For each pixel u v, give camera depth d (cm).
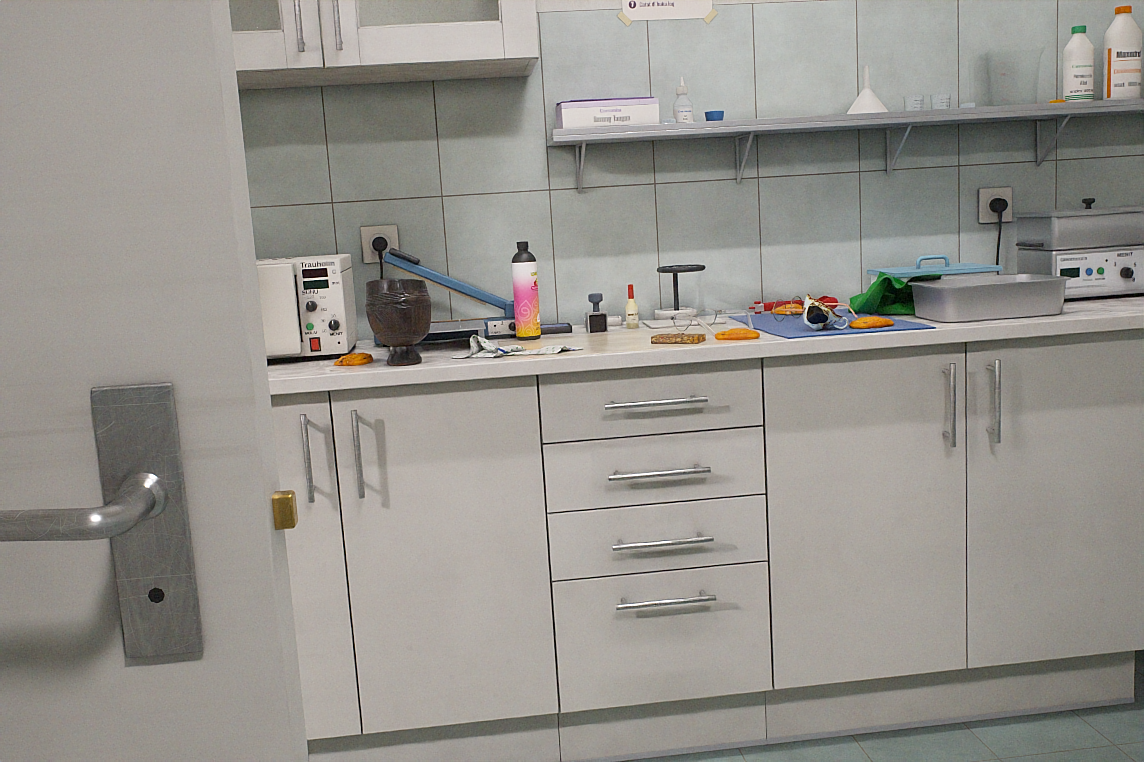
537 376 212.2
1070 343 221.6
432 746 225.9
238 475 58.9
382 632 214.3
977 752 225.6
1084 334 221.6
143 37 55.1
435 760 226.4
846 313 248.7
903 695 236.4
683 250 261.5
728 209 261.2
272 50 215.7
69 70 55.1
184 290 57.2
